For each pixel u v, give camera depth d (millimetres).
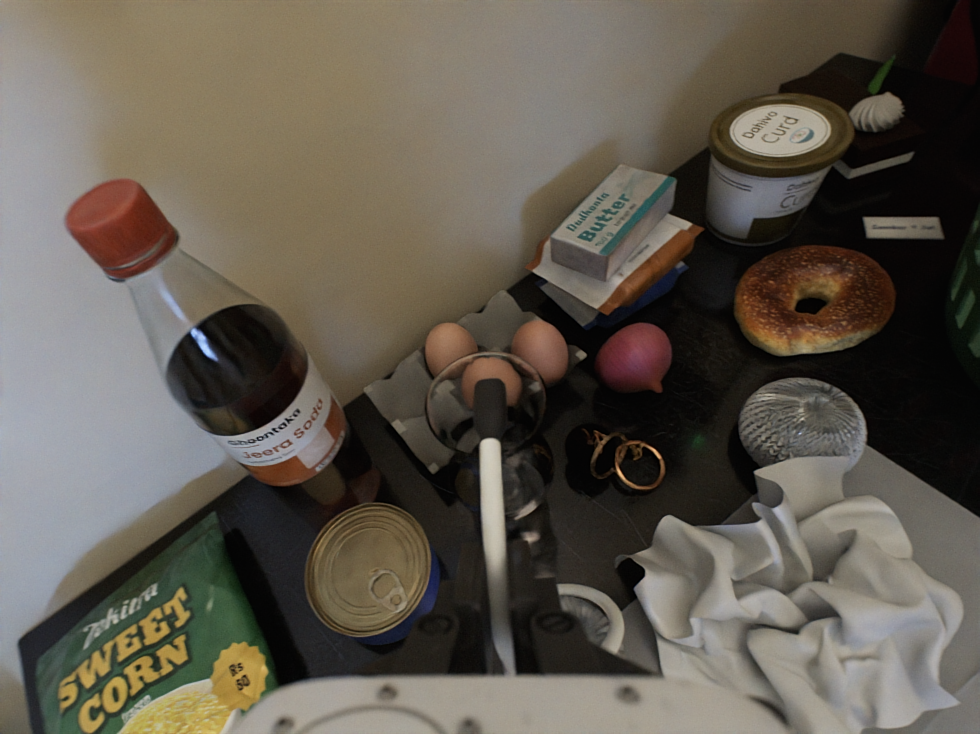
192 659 340
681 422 394
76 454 354
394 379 449
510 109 384
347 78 305
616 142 472
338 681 108
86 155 257
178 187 289
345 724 94
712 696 93
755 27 484
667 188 406
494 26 337
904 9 617
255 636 347
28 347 296
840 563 297
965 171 459
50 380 314
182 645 349
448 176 389
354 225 369
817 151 394
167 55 251
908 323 396
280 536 418
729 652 303
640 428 399
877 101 438
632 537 358
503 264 486
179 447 401
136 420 365
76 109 244
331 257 374
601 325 442
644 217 399
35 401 317
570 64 390
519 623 139
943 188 455
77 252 281
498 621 171
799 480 331
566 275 435
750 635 301
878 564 281
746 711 89
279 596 391
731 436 380
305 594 388
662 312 451
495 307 465
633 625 329
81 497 378
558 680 101
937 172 465
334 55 294
